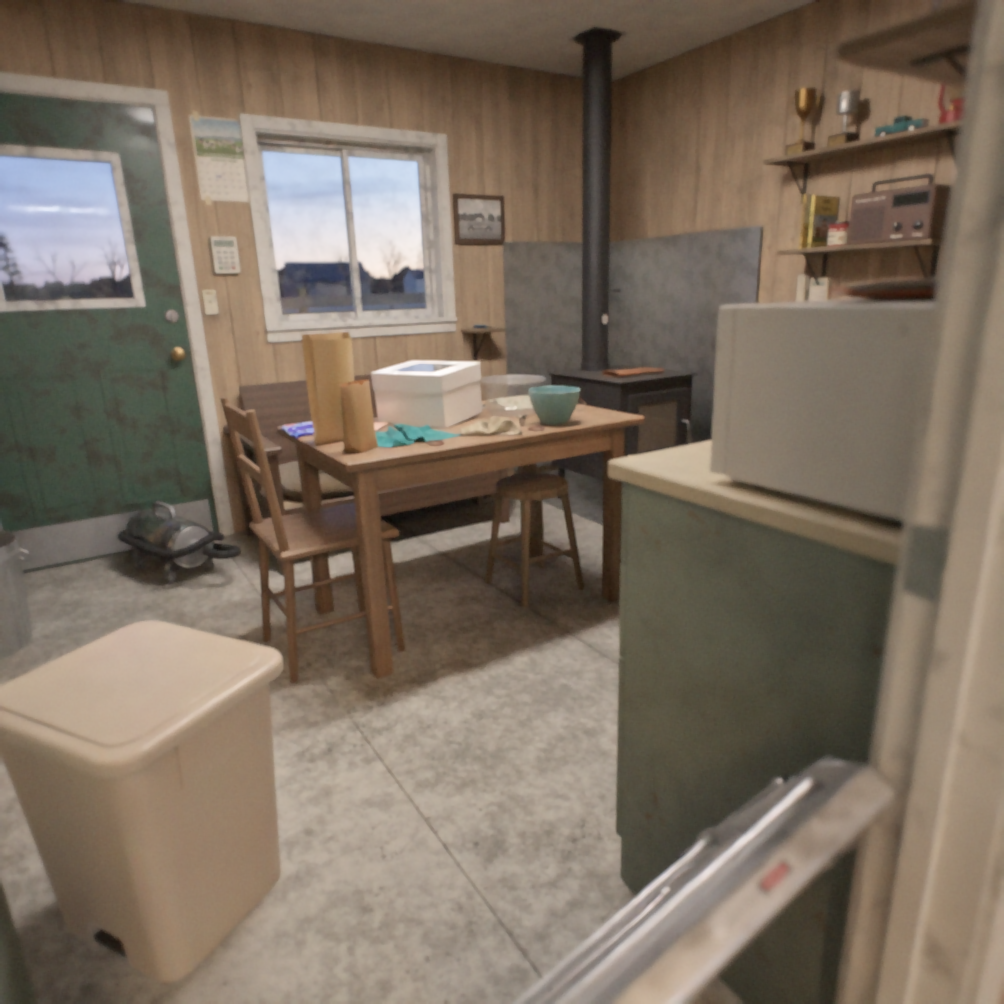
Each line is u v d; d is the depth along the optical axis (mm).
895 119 2903
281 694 2226
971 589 608
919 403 813
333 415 2254
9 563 2491
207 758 1255
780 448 984
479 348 4265
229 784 1332
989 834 645
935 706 654
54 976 1318
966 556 606
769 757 1078
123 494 3440
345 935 1382
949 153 2873
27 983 1182
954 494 617
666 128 4082
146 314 3319
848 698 941
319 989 1277
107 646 1448
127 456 3411
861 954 791
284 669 2375
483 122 4002
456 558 3318
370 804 1734
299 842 1621
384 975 1299
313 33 3428
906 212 2879
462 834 1629
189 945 1301
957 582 617
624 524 1274
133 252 3229
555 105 4223
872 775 684
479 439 2281
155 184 3220
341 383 2240
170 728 1171
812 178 3386
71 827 1246
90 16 2960
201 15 3167
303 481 2623
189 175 3284
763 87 3518
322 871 1537
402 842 1611
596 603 2800
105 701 1249
